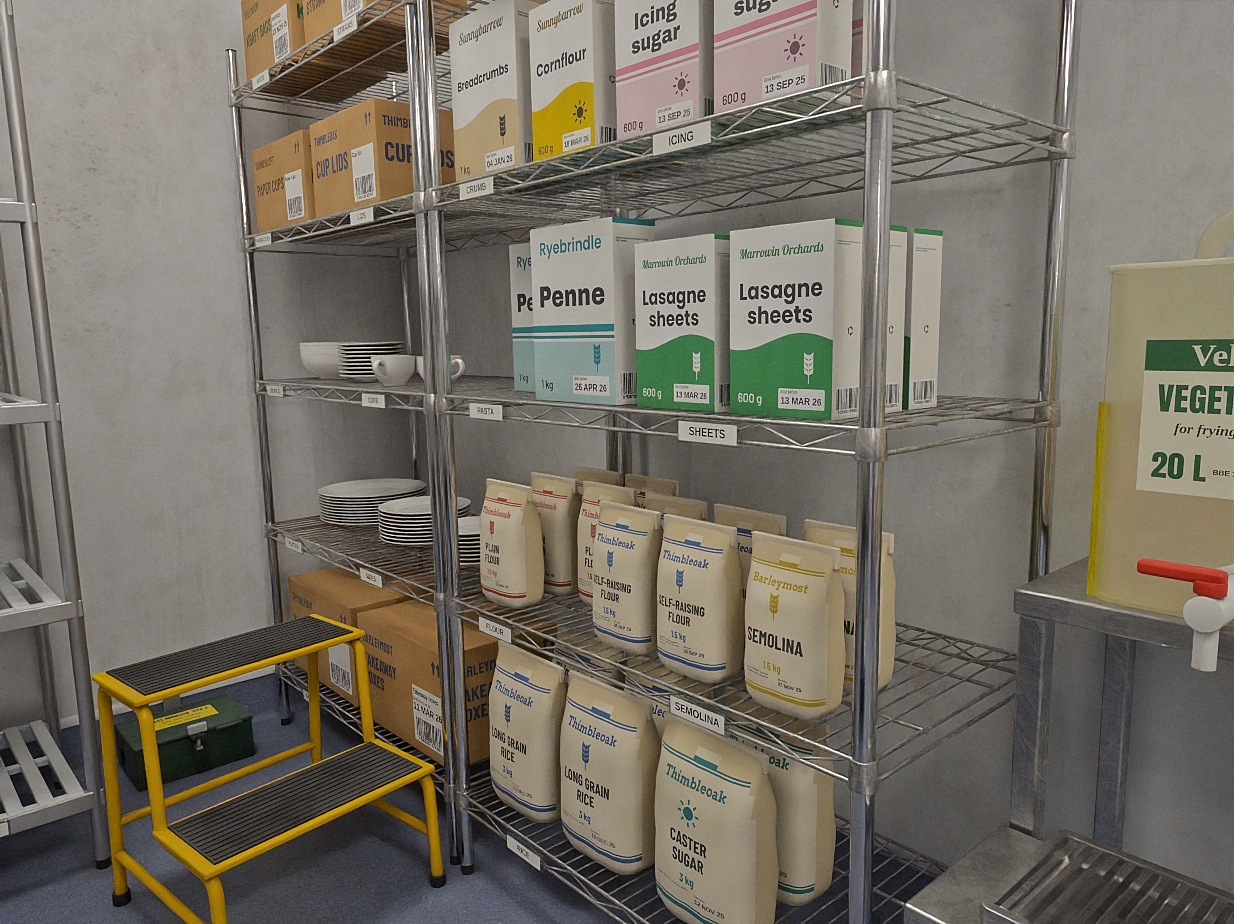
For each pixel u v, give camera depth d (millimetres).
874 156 881
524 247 1555
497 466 2334
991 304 1303
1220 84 1066
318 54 1765
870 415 918
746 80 1024
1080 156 1190
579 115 1245
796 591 1070
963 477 1366
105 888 1687
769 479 1653
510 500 1538
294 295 2363
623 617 1309
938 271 1112
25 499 1959
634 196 1591
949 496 1387
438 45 1814
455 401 2453
